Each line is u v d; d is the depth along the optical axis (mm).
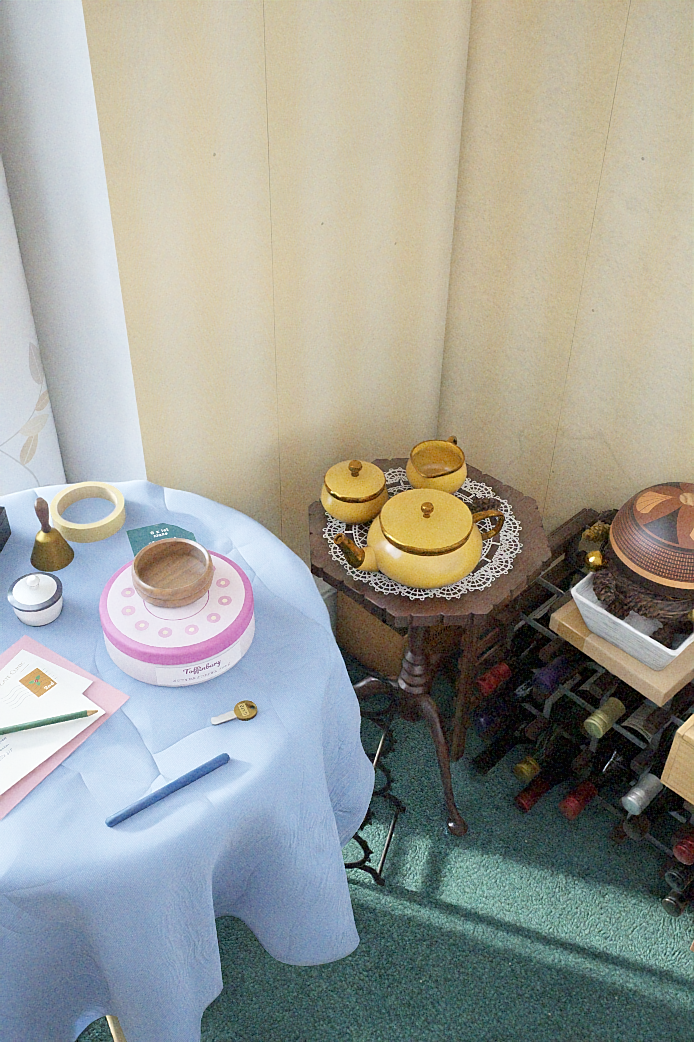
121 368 1492
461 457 1666
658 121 1458
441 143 1692
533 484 1960
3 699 1204
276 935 1277
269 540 1404
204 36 1297
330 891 1253
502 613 1789
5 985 1114
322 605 1323
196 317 1508
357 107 1529
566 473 1886
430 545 1479
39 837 1079
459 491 1691
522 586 1551
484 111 1661
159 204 1370
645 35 1416
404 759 1949
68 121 1299
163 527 1424
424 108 1626
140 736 1175
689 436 1658
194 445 1631
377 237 1694
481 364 1917
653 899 1751
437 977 1652
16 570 1364
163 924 1098
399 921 1718
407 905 1739
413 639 1758
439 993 1633
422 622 1502
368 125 1561
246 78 1370
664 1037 1588
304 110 1463
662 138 1465
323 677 1227
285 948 1287
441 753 1800
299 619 1299
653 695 1523
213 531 1417
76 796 1118
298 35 1395
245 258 1519
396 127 1604
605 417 1763
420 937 1699
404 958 1673
